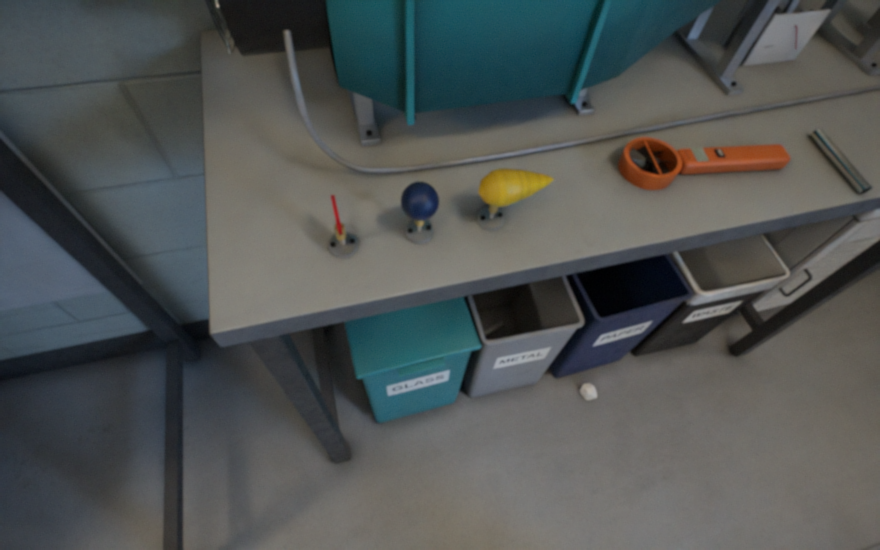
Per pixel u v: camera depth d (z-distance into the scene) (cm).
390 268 48.7
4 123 71.6
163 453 121.1
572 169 57.9
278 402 129.7
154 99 74.7
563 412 133.5
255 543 112.1
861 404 140.7
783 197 57.8
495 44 46.4
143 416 125.5
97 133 76.9
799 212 56.7
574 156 59.2
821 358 147.8
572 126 62.1
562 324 112.4
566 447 128.5
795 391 141.4
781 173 60.0
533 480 123.5
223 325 44.2
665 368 142.6
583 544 116.5
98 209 89.6
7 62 64.9
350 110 60.9
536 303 126.6
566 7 45.1
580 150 59.8
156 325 113.8
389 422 128.9
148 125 78.1
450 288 48.7
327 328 138.3
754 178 59.2
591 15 46.6
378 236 50.8
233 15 40.2
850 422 137.5
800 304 119.9
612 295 139.5
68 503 113.9
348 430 127.1
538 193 55.5
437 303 100.8
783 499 125.1
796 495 125.9
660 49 72.7
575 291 110.9
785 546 119.2
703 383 140.9
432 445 126.4
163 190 89.9
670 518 120.9
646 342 134.9
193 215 97.2
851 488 127.7
